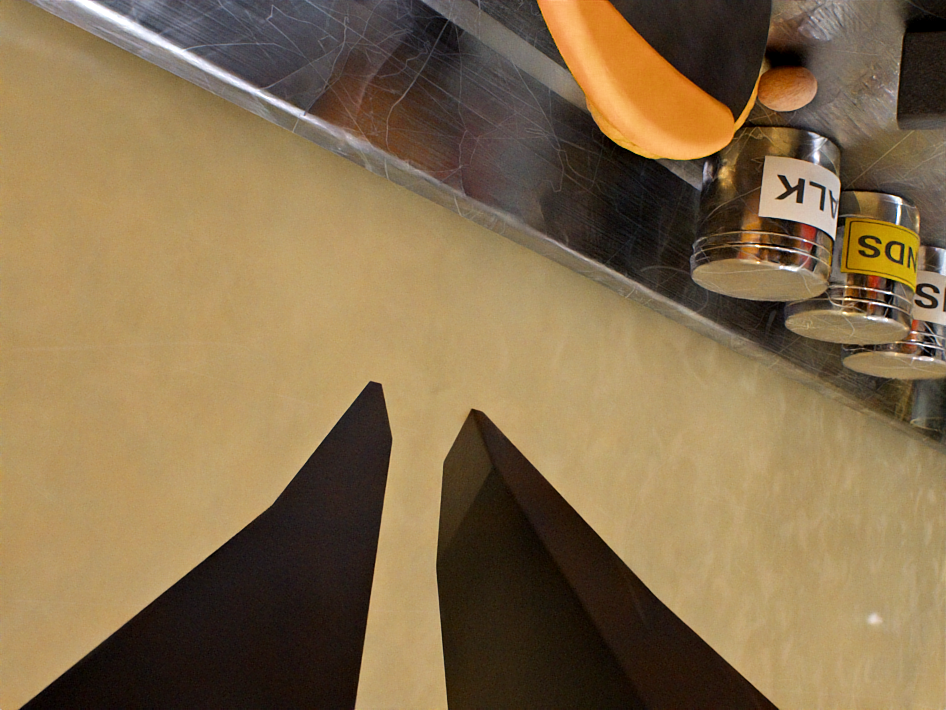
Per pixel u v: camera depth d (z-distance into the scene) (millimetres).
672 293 597
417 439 490
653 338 635
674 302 599
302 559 88
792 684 763
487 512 120
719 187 545
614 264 556
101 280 377
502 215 492
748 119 535
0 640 349
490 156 485
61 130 366
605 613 97
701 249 544
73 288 369
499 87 490
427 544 494
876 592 874
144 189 389
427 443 495
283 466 434
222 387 413
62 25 367
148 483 389
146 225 390
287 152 437
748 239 526
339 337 457
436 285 500
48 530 362
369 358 469
